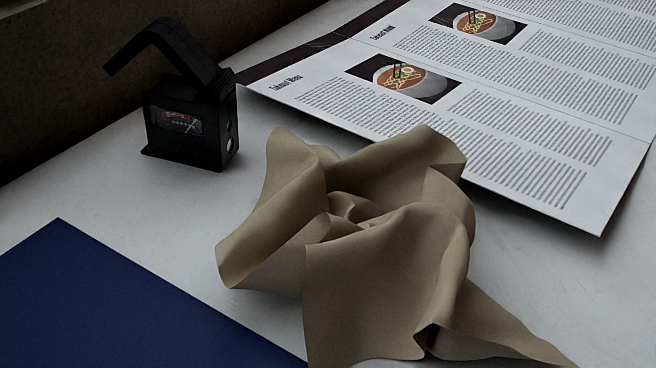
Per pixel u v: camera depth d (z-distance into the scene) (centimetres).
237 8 55.9
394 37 57.8
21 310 32.3
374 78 50.7
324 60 52.7
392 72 52.0
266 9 59.5
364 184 39.3
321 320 29.7
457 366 30.9
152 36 37.2
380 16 61.2
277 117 47.1
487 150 43.0
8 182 42.8
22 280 33.8
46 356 30.2
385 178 39.0
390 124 44.7
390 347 31.2
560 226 39.1
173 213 38.6
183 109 39.5
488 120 46.7
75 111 45.3
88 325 31.7
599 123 48.1
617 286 35.4
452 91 50.2
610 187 40.7
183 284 34.3
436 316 26.2
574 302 34.4
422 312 31.3
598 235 36.3
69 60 43.2
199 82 38.1
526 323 33.1
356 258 29.2
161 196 39.7
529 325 33.0
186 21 51.2
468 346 26.9
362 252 29.2
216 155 40.9
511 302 34.2
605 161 43.4
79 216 38.0
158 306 32.9
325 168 38.8
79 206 38.7
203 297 33.6
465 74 53.1
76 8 42.0
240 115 47.1
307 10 65.3
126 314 32.4
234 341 31.4
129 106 49.6
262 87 47.4
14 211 38.1
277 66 50.8
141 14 47.0
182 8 50.3
